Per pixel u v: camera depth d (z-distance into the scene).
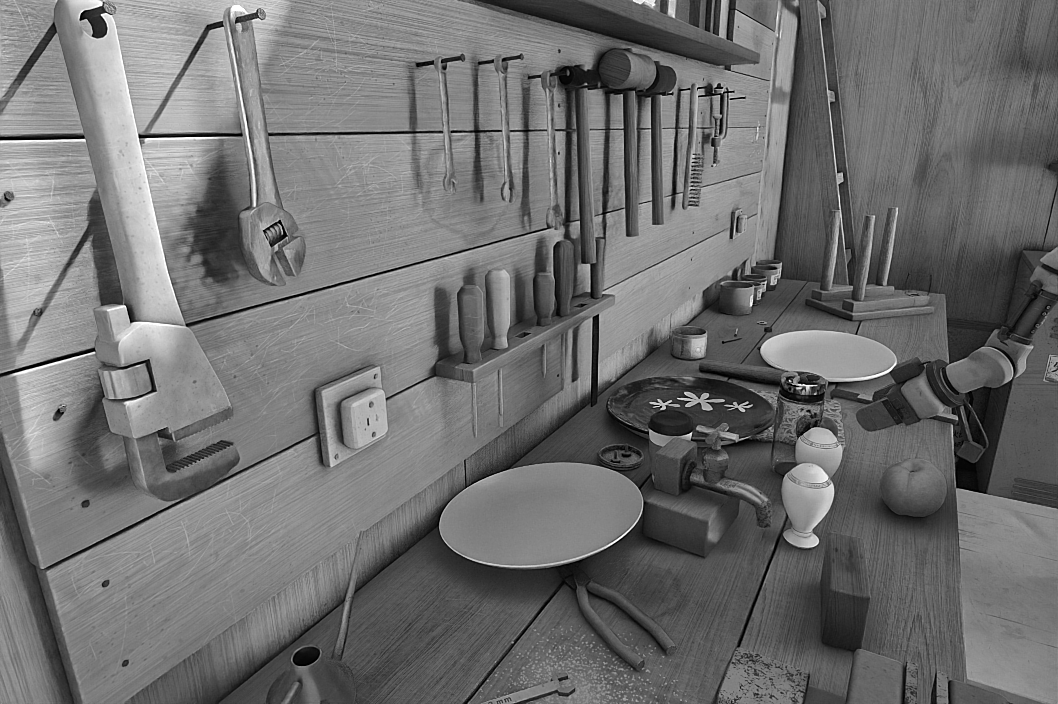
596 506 0.908
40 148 0.427
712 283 2.023
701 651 0.690
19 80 0.412
